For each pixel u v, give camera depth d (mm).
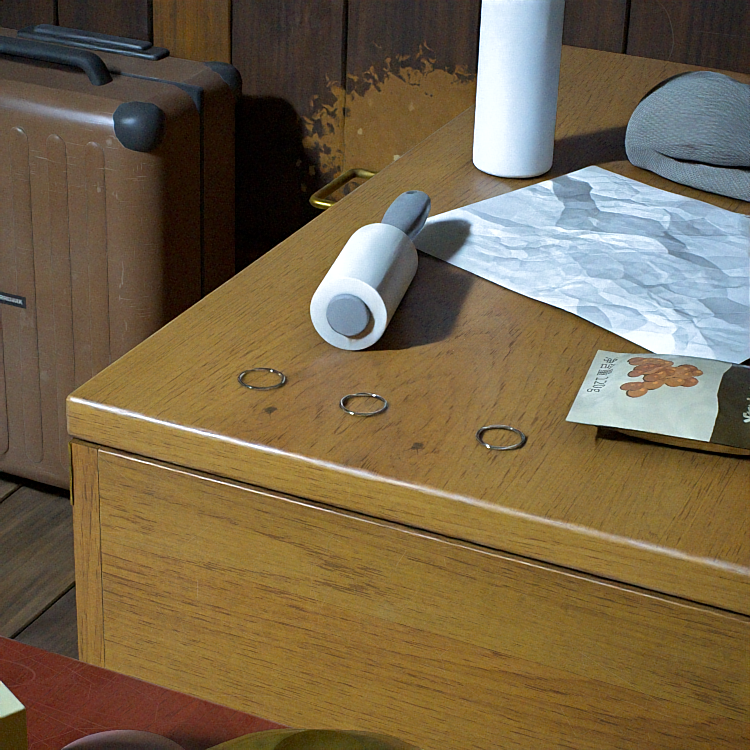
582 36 2013
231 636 1188
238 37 2191
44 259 2065
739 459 1124
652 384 1142
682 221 1460
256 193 2265
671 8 1960
